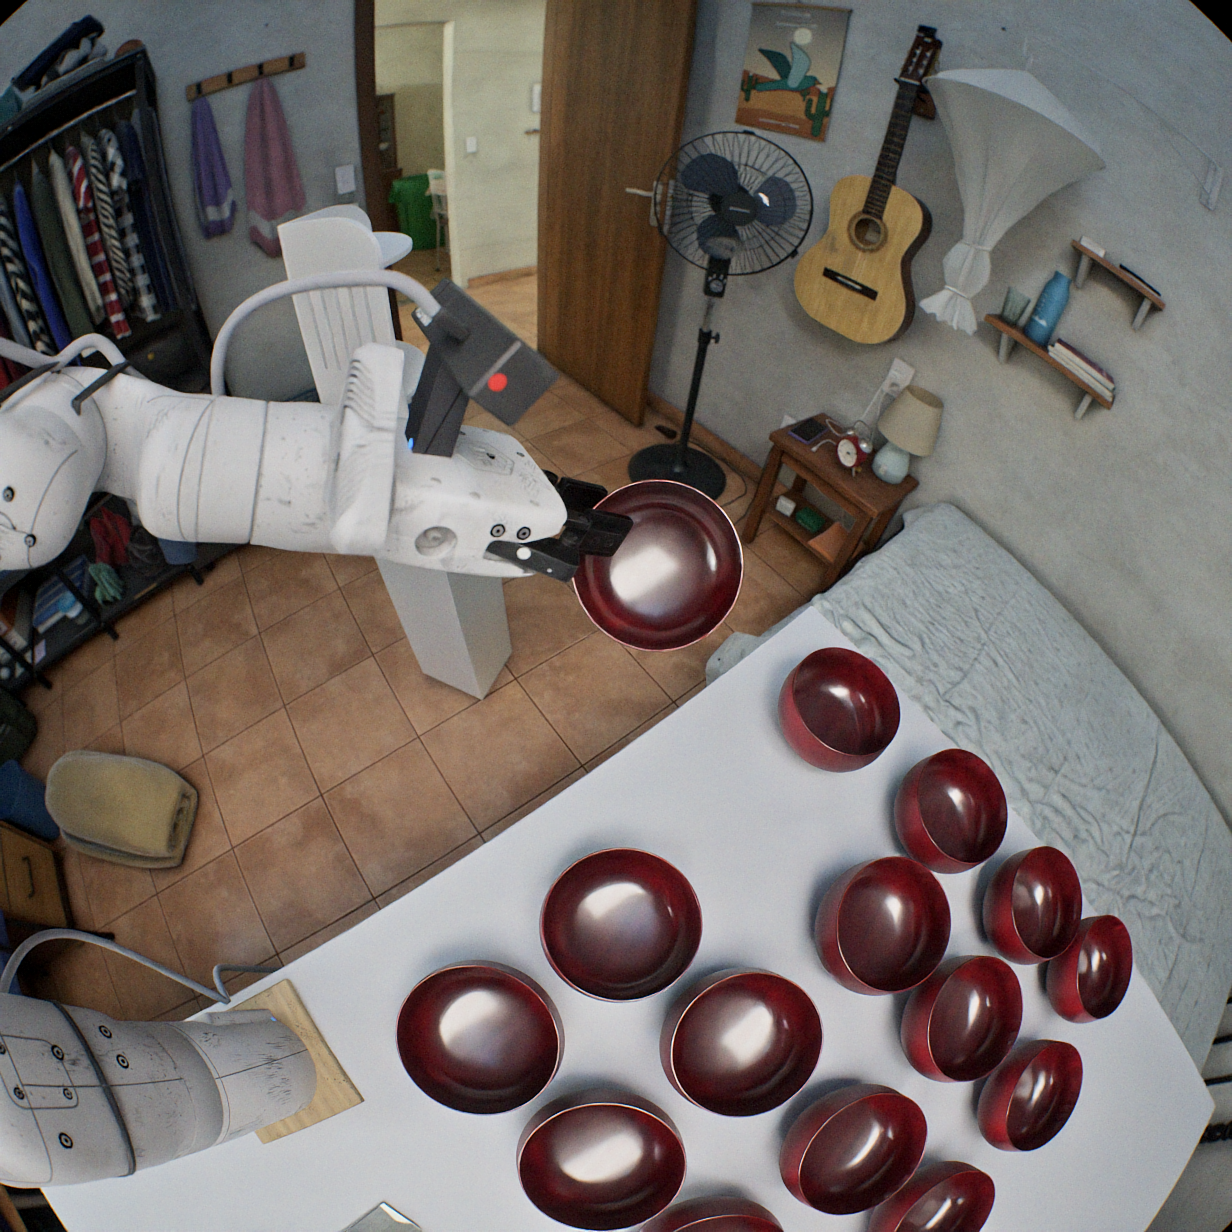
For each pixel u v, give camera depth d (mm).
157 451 150
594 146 1440
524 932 375
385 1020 318
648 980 338
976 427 1191
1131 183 410
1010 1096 222
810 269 1201
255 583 1598
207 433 164
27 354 96
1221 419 534
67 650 1241
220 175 926
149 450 148
